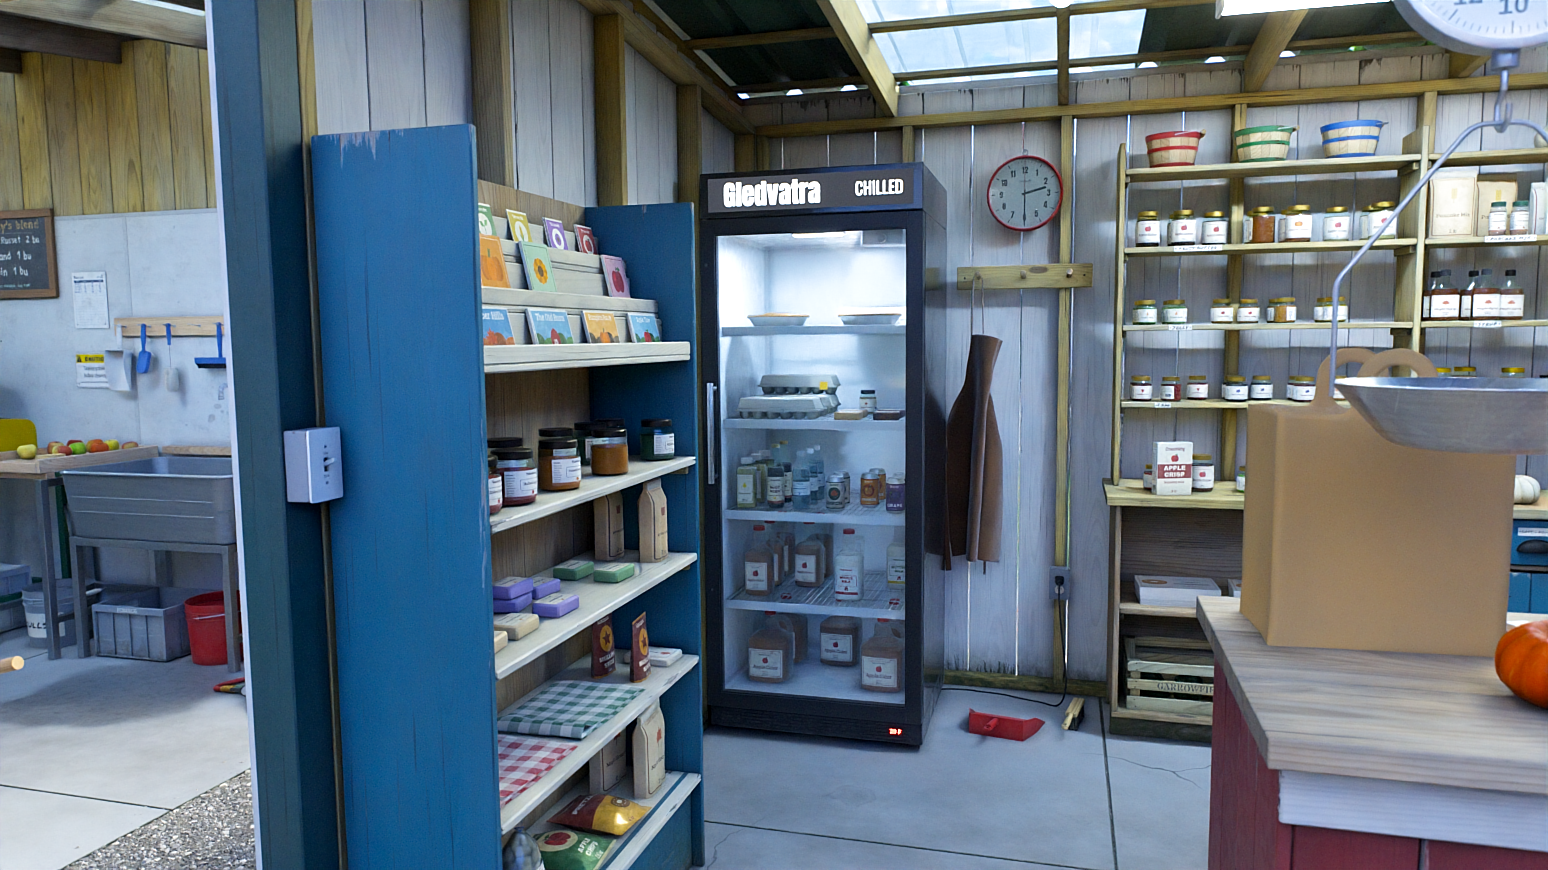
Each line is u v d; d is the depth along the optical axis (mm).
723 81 4011
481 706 1708
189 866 2779
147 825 3018
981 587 4151
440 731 1734
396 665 1746
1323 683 1415
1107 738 3578
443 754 1737
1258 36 3457
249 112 1619
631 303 2460
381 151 1662
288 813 1727
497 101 2301
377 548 1735
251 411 1671
